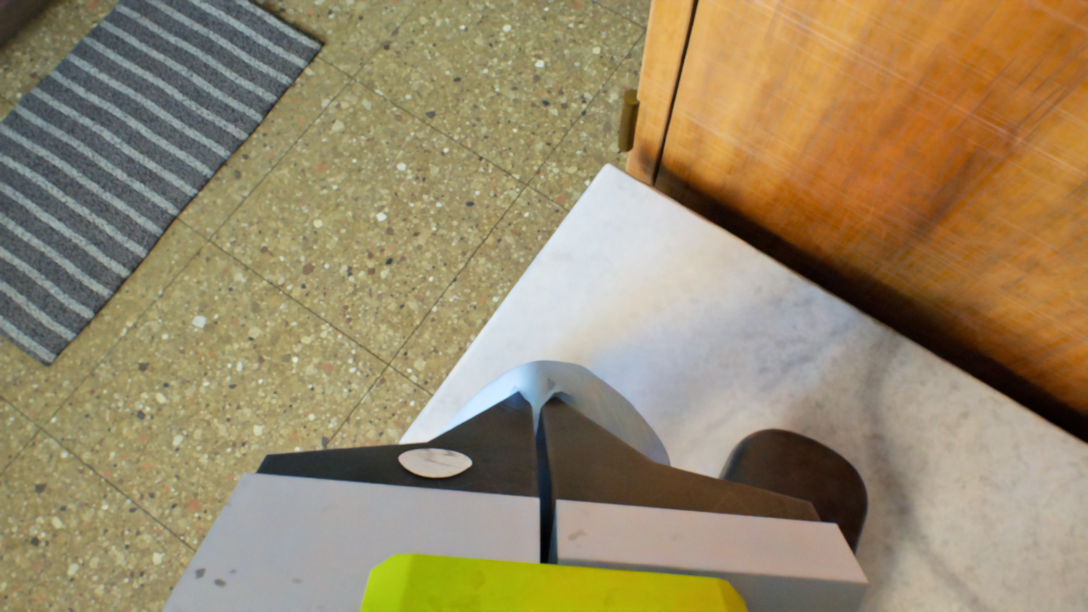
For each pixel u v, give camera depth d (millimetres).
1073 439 340
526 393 152
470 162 1400
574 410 149
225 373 1281
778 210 373
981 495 332
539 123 1424
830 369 350
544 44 1478
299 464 104
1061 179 256
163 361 1288
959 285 337
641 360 353
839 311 359
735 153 354
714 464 338
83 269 1334
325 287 1327
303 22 1499
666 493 108
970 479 335
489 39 1483
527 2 1509
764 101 312
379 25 1495
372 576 72
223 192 1386
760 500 110
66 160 1404
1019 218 282
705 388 348
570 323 358
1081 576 322
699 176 390
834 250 372
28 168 1399
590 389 179
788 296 362
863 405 345
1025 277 307
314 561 84
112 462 1237
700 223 374
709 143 360
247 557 84
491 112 1432
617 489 108
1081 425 371
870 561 324
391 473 105
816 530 100
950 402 345
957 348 380
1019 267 304
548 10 1503
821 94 290
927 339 389
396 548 88
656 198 378
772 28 277
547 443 125
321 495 95
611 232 373
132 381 1278
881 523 329
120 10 1502
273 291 1326
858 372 350
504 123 1425
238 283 1331
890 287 370
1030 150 254
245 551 85
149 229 1355
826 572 93
